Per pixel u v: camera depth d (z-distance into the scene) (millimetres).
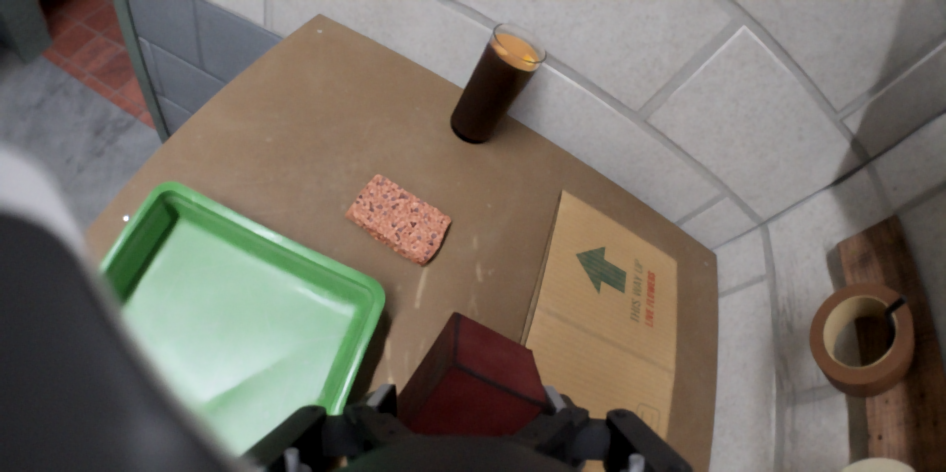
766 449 355
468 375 156
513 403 160
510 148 518
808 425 322
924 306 235
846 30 283
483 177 476
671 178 552
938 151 270
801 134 403
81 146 1019
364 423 120
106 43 1214
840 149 388
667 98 455
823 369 277
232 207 337
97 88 1125
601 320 424
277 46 444
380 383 323
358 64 482
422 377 187
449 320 199
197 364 264
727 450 406
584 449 137
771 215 523
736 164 484
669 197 582
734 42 361
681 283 540
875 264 311
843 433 276
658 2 365
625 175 582
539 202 494
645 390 405
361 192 385
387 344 342
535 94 525
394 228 381
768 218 530
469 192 457
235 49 633
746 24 340
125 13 612
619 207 555
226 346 281
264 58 428
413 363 343
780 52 344
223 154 355
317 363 306
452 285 394
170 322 268
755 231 554
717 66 393
